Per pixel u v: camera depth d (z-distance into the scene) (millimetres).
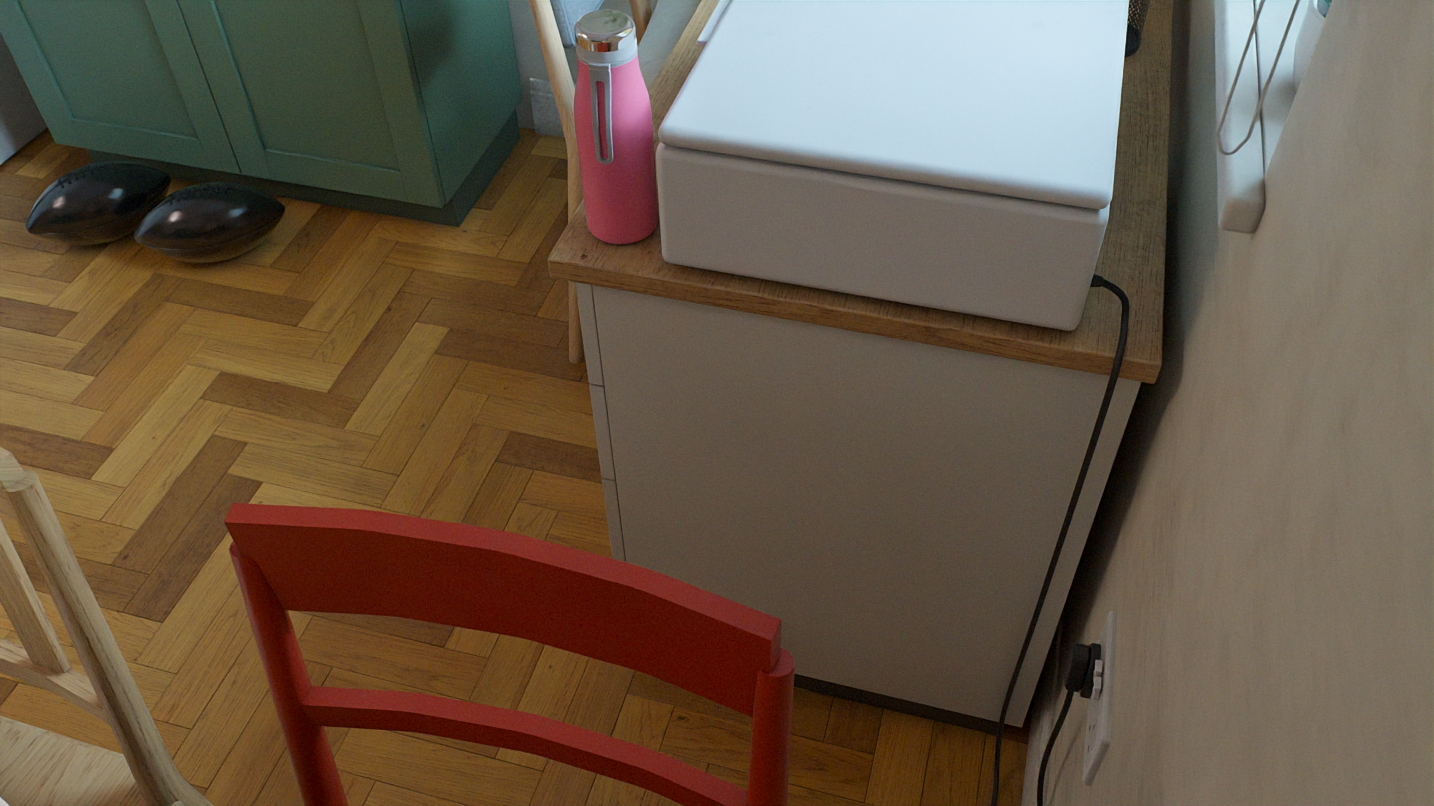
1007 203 970
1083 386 1084
